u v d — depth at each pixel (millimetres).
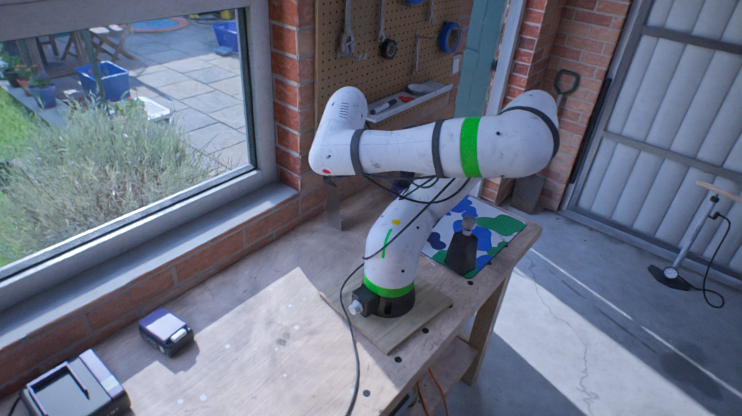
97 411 870
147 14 970
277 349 1091
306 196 1487
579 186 3171
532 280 2664
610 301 2560
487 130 856
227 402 968
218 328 1130
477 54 2752
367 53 1397
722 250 2769
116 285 1064
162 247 1188
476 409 1950
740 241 2687
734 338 2385
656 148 2761
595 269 2786
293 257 1372
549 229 3107
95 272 1094
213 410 951
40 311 983
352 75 1383
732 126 2491
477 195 3204
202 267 1248
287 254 1381
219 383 1004
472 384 2048
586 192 3179
